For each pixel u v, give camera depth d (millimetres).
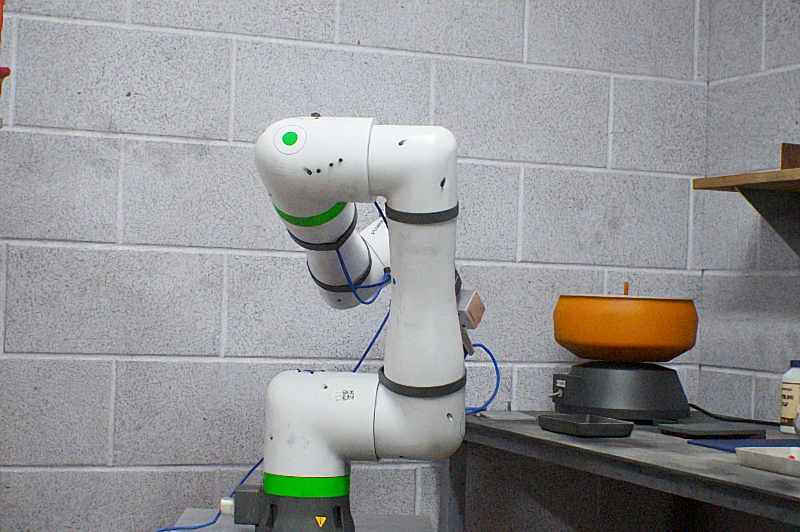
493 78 2974
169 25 2730
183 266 2738
